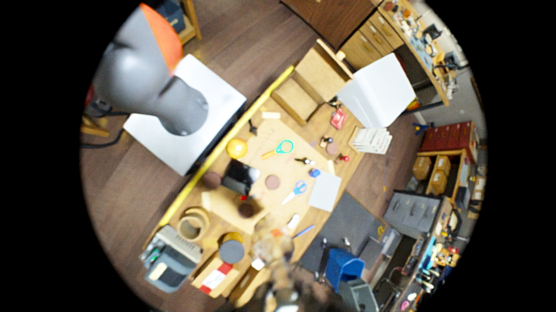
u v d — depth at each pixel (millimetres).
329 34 1610
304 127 677
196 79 641
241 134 596
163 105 383
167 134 596
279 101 614
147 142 568
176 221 505
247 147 552
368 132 697
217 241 545
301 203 654
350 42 1537
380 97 816
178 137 610
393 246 1882
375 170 1897
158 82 293
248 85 1468
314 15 1505
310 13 1510
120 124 1096
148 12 196
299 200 652
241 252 491
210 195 549
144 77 254
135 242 1077
